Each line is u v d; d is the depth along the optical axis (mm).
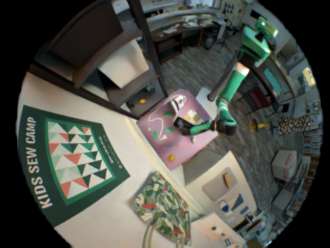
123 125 614
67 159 126
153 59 425
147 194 281
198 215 524
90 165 195
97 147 271
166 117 893
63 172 95
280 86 856
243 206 657
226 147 1624
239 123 1638
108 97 602
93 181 169
